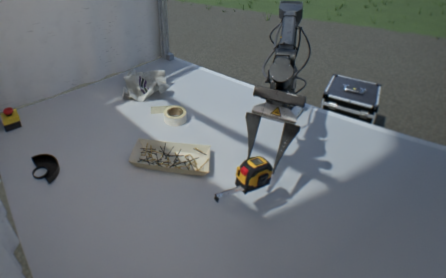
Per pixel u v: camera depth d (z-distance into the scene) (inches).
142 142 31.25
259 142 29.84
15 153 29.60
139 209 21.76
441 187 16.00
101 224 20.04
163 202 22.48
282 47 26.30
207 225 19.39
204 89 45.05
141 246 17.75
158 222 20.17
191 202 22.21
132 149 30.86
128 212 21.43
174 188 24.21
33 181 25.09
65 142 32.34
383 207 16.71
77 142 32.39
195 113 37.99
